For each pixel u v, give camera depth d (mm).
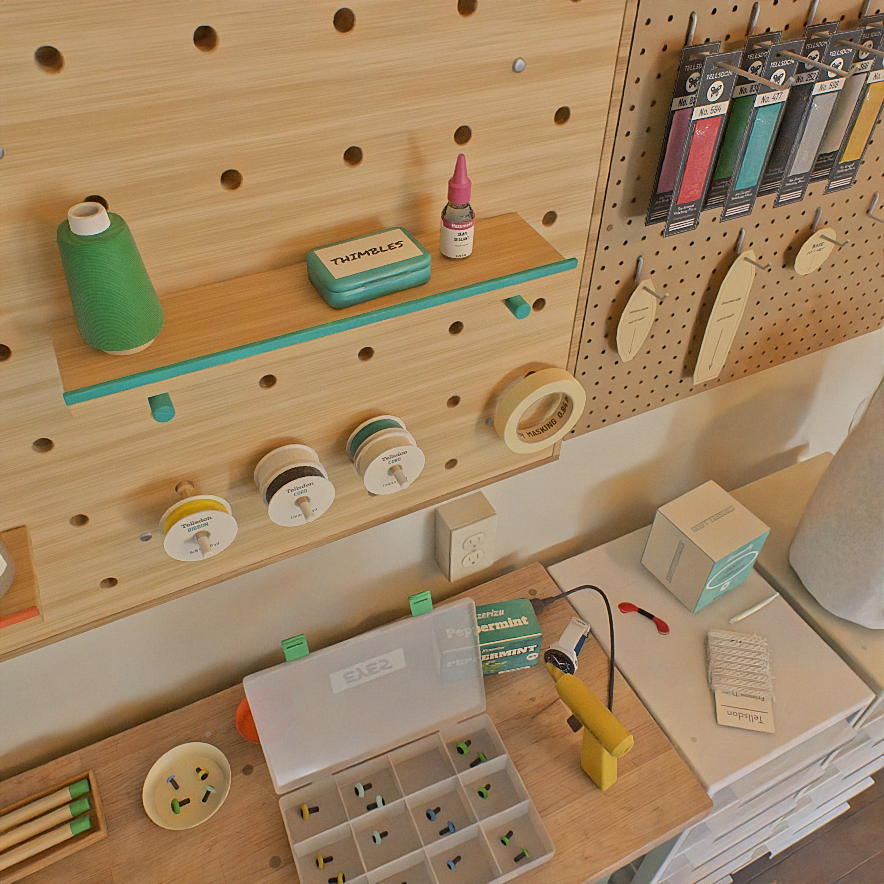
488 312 811
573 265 670
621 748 868
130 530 780
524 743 989
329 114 600
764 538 1128
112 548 785
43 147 526
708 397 1186
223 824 915
